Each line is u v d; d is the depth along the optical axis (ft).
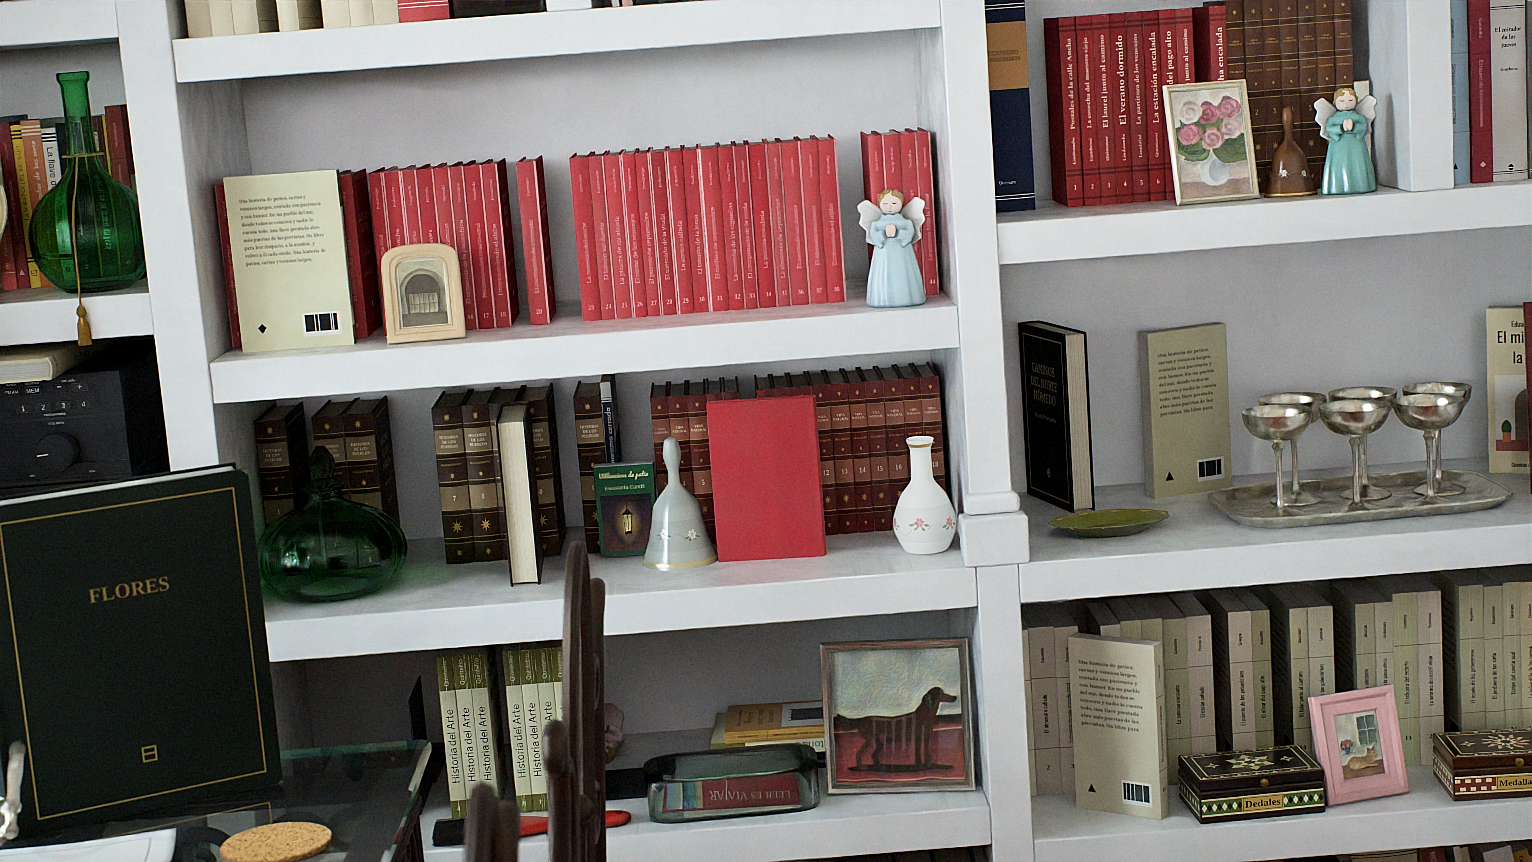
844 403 8.991
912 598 8.399
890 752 8.773
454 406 8.949
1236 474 9.657
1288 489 9.184
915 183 8.623
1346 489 9.116
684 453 9.006
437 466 8.992
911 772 8.762
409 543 9.498
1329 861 9.220
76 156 8.291
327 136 9.299
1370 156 8.706
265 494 8.992
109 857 6.221
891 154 8.599
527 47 8.115
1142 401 9.284
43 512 6.350
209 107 8.614
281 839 6.210
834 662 8.801
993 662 8.449
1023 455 9.614
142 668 6.528
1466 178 8.485
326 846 6.166
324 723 9.714
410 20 8.193
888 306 8.400
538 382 9.496
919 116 9.238
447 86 9.280
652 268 8.642
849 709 8.793
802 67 9.313
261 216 8.397
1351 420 8.604
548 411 9.038
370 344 8.454
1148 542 8.569
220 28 8.171
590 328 8.450
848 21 8.136
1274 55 8.636
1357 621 8.983
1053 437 9.239
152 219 8.156
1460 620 8.993
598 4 8.683
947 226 8.476
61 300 8.215
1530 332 8.897
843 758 8.797
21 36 8.053
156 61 8.063
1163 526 8.810
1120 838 8.581
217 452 8.309
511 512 8.570
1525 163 8.487
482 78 9.279
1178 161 8.452
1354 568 8.433
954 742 8.740
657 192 8.597
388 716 9.717
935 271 8.684
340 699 9.698
